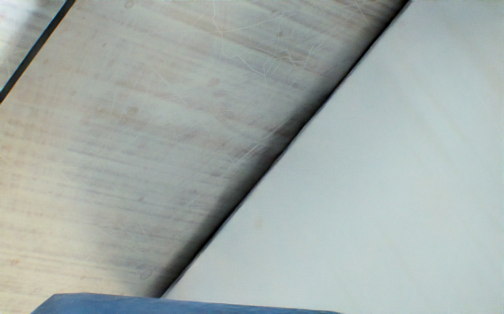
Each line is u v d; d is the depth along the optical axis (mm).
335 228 341
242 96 341
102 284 375
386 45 344
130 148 333
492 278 296
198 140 346
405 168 327
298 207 354
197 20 309
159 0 297
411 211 321
